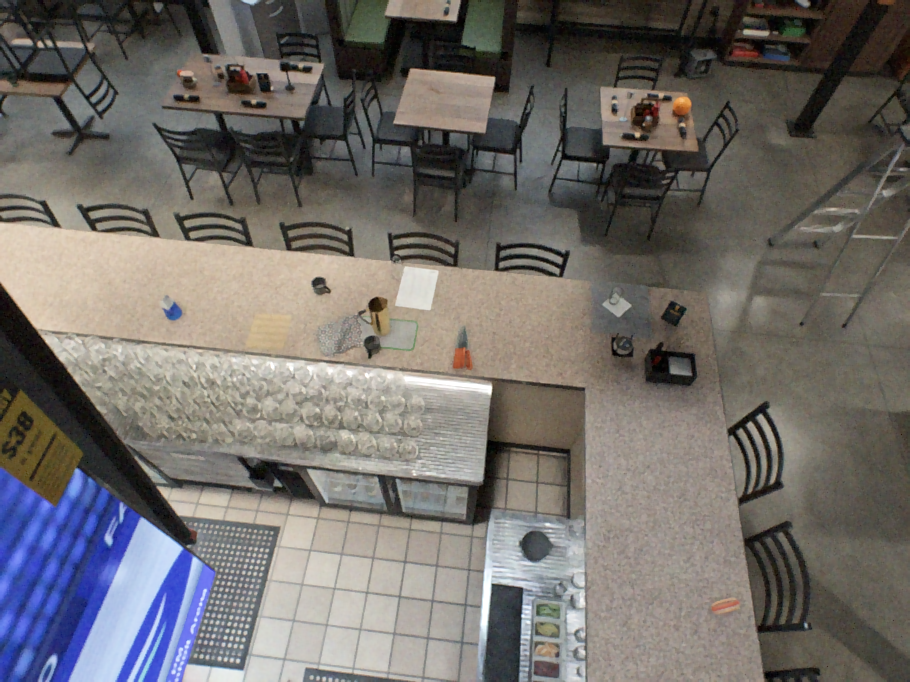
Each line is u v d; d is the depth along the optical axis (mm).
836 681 3326
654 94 4932
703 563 2642
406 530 3742
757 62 6389
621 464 2887
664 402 3074
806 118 5745
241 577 3577
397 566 3624
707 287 4830
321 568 3611
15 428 589
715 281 4865
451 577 3594
